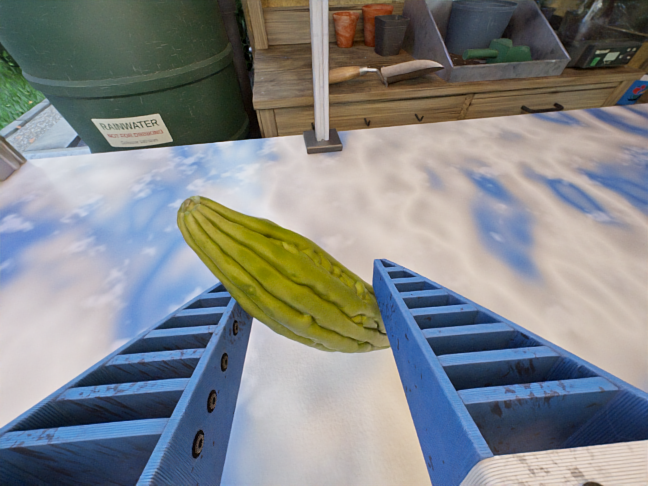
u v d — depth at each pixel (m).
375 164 0.380
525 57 0.683
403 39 0.842
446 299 0.075
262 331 0.217
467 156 0.392
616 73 0.689
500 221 0.300
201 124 0.666
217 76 0.649
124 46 0.494
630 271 0.253
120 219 0.308
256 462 0.162
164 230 0.295
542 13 0.706
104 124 0.587
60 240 0.287
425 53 0.729
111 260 0.268
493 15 0.706
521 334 0.059
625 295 0.236
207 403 0.053
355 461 0.162
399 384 0.190
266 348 0.208
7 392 0.189
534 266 0.258
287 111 0.629
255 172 0.369
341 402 0.183
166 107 0.593
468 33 0.752
